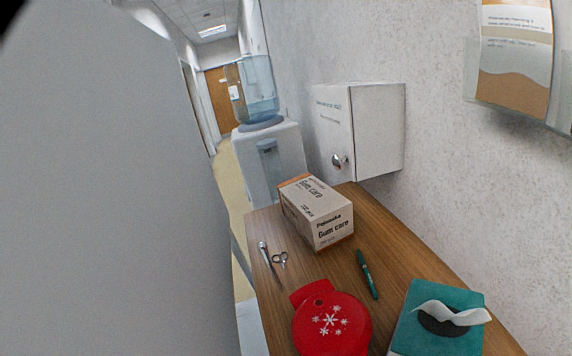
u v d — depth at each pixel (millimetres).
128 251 169
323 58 646
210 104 4716
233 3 2085
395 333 223
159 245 239
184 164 418
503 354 243
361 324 280
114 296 127
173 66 406
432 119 344
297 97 1107
